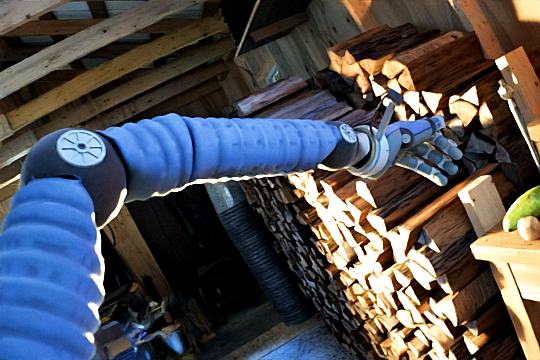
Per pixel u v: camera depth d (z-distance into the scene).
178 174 0.458
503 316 1.014
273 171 0.577
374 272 1.366
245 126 0.532
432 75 1.292
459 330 1.084
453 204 1.003
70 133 0.373
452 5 1.484
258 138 0.536
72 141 0.367
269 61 3.257
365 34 1.702
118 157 0.403
